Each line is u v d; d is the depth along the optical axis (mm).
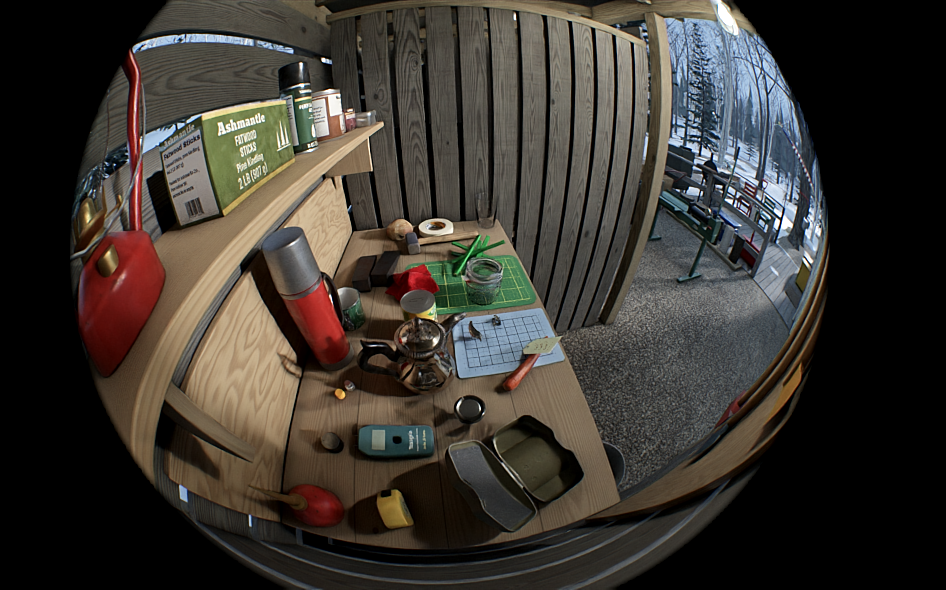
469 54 783
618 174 1083
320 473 319
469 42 755
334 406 456
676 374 1164
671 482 226
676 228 2825
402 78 815
